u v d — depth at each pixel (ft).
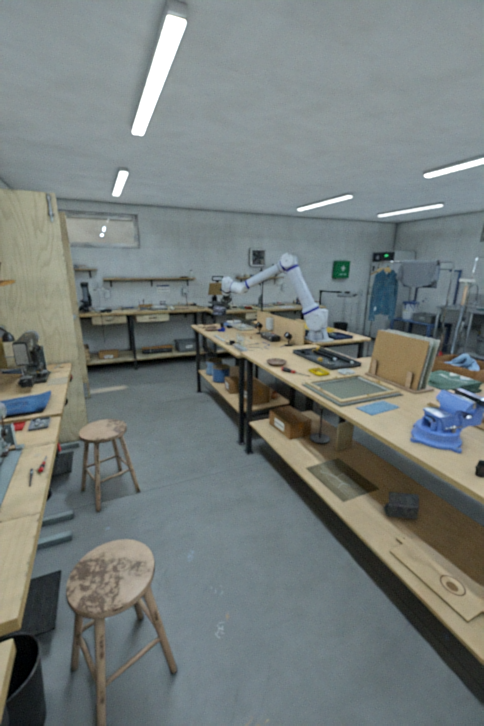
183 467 8.825
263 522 6.969
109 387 14.487
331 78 5.345
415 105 6.245
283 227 20.060
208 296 19.369
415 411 5.296
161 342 19.004
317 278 21.968
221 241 18.810
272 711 4.068
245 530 6.758
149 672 4.438
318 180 11.695
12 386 7.540
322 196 14.408
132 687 4.286
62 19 4.138
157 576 5.765
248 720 3.989
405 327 23.581
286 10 3.946
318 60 4.883
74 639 4.277
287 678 4.383
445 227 20.228
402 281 14.829
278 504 7.492
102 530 6.745
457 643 4.813
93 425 7.575
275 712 4.060
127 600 3.663
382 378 6.686
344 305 23.238
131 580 3.890
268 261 20.267
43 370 8.148
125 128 7.355
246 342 10.485
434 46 4.592
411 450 4.181
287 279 21.110
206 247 18.570
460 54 4.769
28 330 8.122
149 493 7.824
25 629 4.607
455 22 4.154
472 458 4.024
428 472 8.706
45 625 4.665
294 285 9.964
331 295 22.774
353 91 5.739
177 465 8.911
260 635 4.872
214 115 6.668
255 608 5.246
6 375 8.270
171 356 17.393
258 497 7.711
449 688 4.314
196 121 6.952
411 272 14.369
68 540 6.481
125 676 4.397
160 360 18.589
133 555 4.218
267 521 6.997
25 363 6.978
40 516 3.738
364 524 5.624
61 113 6.680
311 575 5.802
